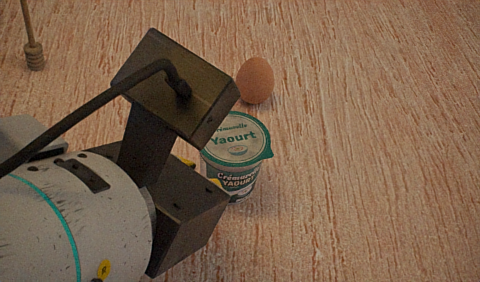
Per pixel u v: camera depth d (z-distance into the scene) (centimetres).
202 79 37.9
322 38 78.3
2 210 29.2
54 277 30.0
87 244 32.4
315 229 58.6
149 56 38.9
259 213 59.3
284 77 72.7
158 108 37.9
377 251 57.6
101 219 33.9
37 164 35.0
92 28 75.4
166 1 80.5
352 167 64.3
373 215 60.4
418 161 65.7
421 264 57.1
